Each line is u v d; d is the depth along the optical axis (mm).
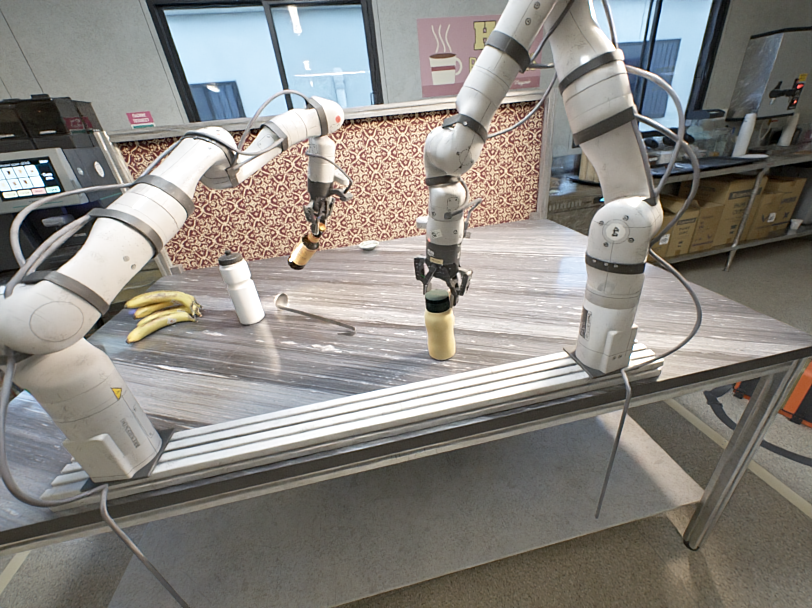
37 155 1510
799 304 2390
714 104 2828
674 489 1127
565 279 1141
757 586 1066
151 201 557
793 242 3321
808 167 2933
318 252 1639
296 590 975
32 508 572
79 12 1732
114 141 1288
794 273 2783
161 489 581
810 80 2952
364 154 1513
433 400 651
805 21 2705
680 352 766
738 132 2992
